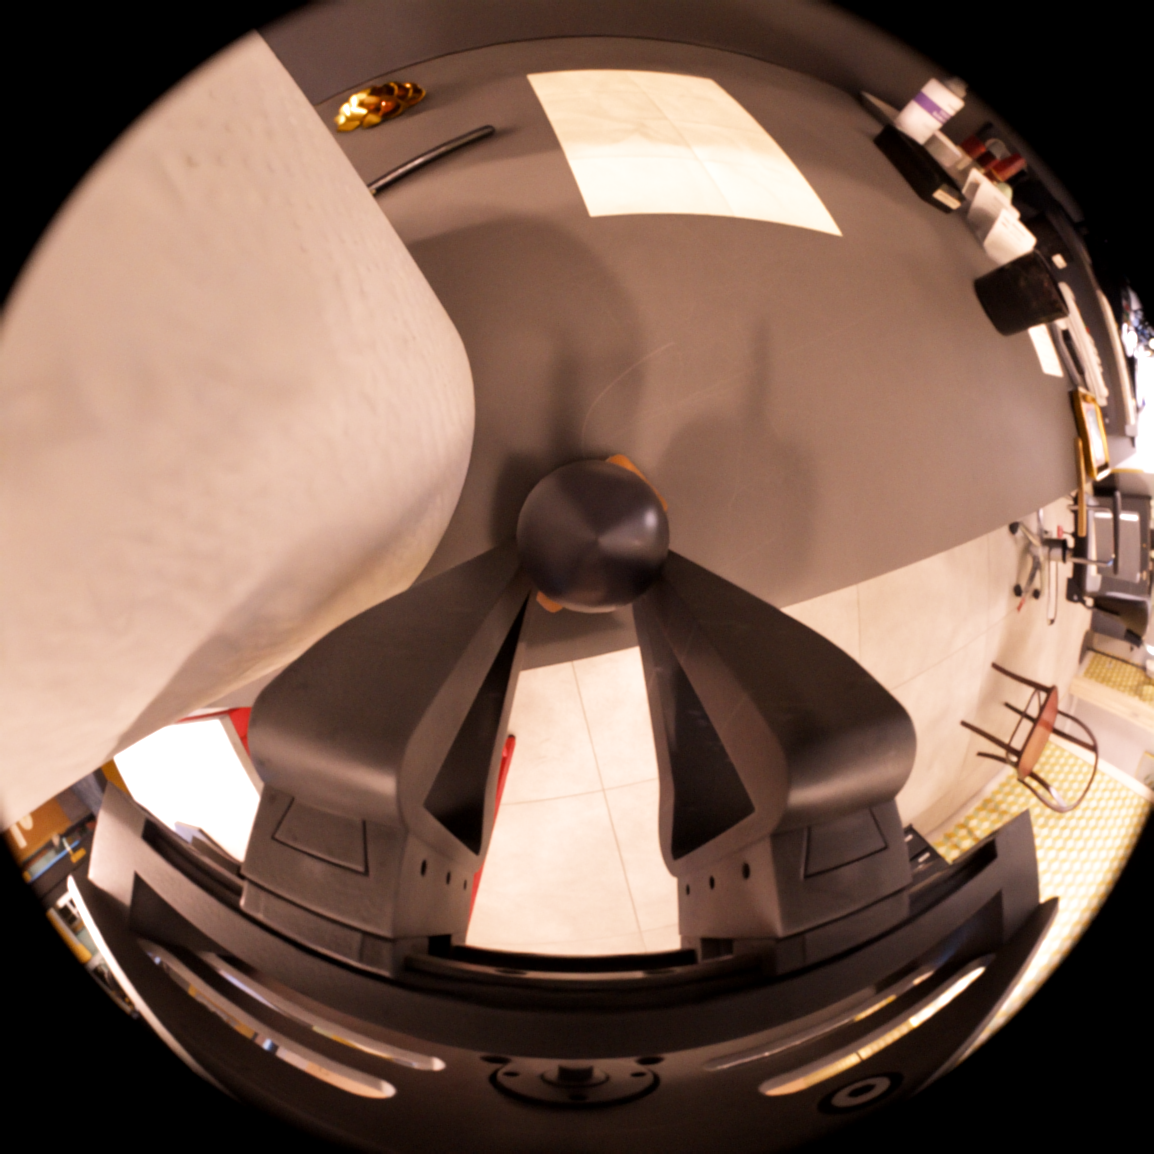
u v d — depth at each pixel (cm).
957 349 11.4
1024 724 111.8
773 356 11.9
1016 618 104.4
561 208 11.3
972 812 105.9
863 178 10.1
